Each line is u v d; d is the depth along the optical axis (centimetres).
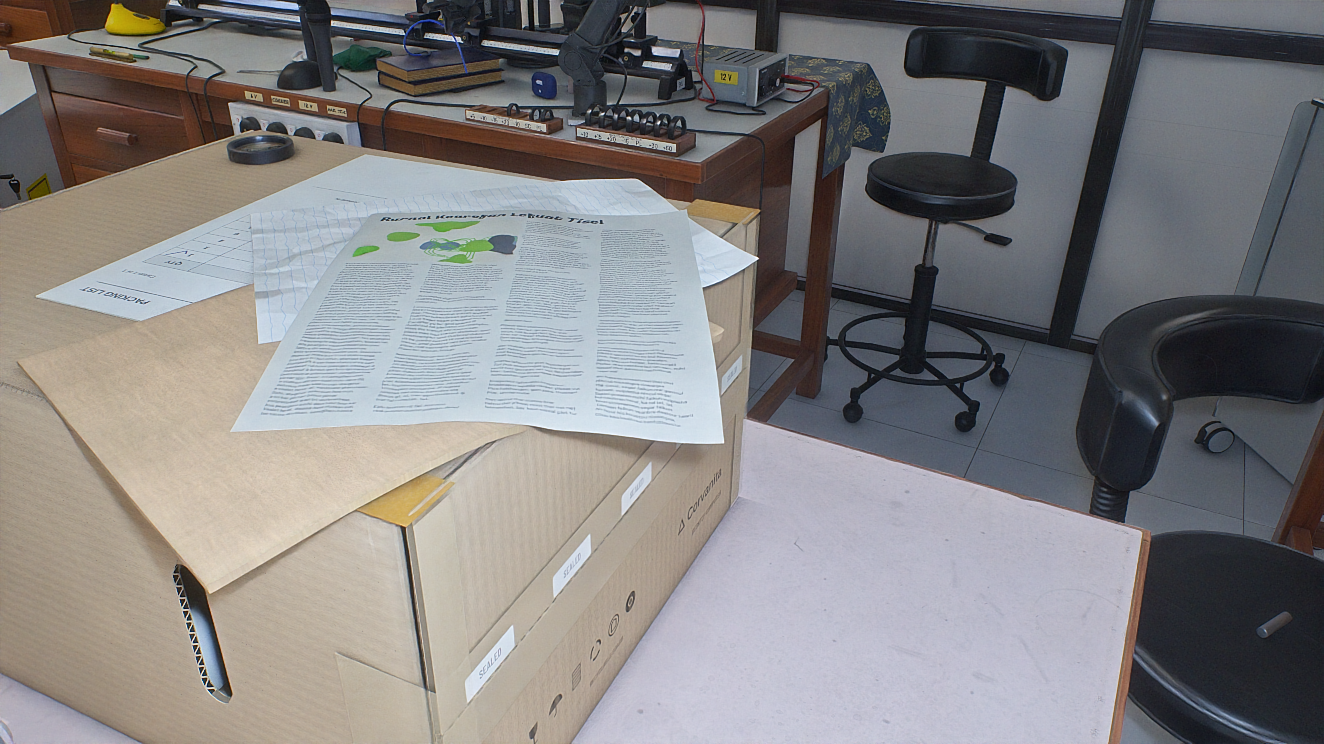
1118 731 60.3
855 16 283.3
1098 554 74.9
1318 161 209.2
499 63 224.0
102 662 55.3
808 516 78.5
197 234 63.2
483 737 47.6
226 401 44.4
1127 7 250.4
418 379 46.1
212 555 36.1
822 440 88.3
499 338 49.5
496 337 49.6
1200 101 254.0
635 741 59.0
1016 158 281.5
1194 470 240.4
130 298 54.6
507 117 176.0
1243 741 100.1
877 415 260.6
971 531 77.1
